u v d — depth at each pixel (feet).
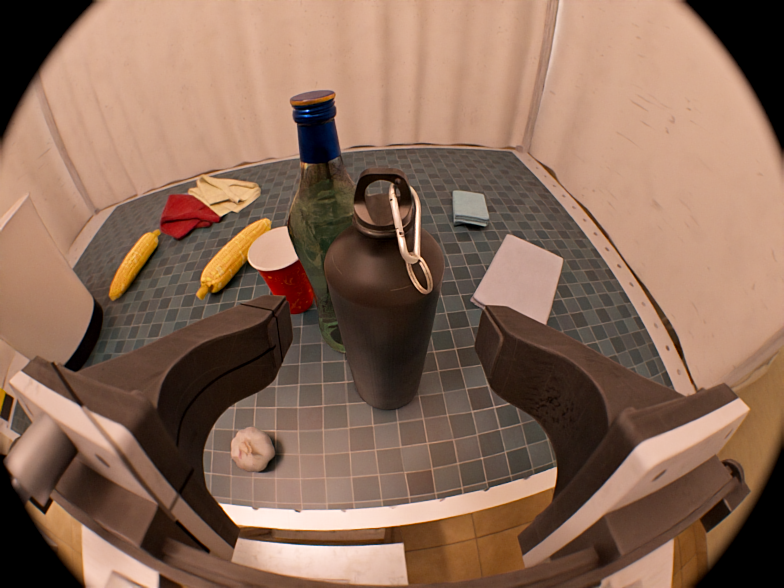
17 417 0.723
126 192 2.309
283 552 1.356
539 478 0.870
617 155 1.499
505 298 1.350
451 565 2.295
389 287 0.529
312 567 1.306
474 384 1.127
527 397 0.246
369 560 1.361
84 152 1.705
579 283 1.466
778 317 0.454
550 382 0.224
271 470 0.904
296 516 0.806
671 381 1.039
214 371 0.214
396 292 0.532
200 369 0.199
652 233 1.325
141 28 1.053
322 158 0.615
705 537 1.406
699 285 1.023
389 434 1.009
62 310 0.910
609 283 1.470
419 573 2.252
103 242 1.844
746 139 0.462
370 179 0.458
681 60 0.643
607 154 1.590
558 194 2.088
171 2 1.001
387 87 2.098
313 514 0.815
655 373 1.082
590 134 1.659
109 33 0.913
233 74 1.737
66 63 0.843
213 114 1.969
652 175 1.224
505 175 2.220
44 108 0.977
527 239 1.691
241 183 1.970
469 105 2.311
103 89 1.316
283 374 1.155
